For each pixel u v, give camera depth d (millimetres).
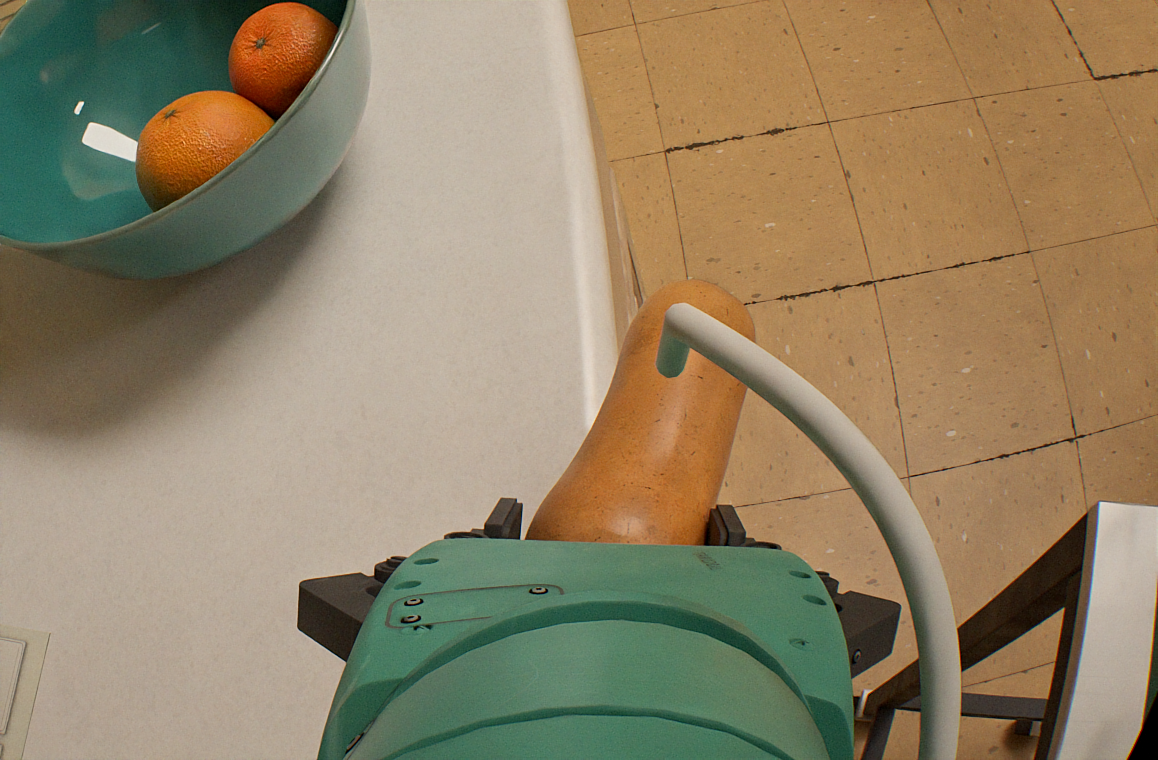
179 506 449
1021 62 1062
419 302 437
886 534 77
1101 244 872
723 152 1346
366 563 386
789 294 1182
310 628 221
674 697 80
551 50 466
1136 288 805
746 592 146
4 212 496
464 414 397
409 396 416
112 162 565
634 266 705
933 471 939
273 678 380
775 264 1215
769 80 1352
